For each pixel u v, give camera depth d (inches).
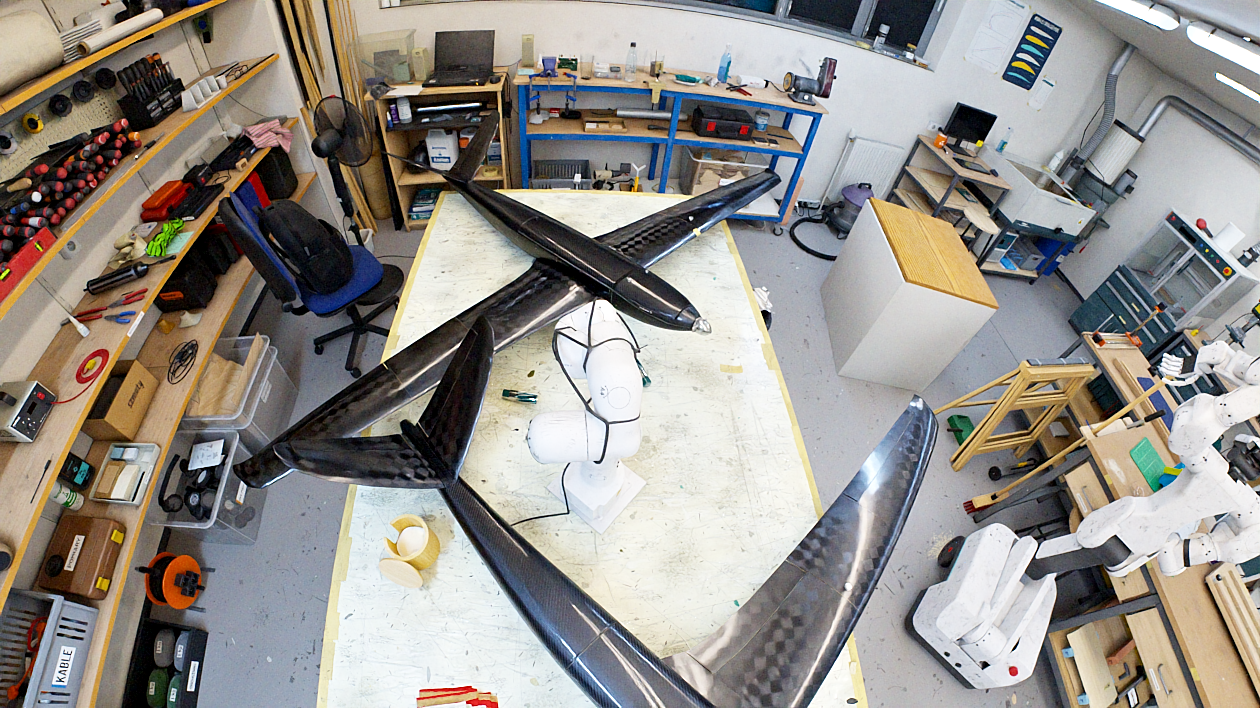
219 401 65.26
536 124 99.31
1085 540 43.62
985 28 89.55
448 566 36.87
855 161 124.50
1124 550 39.89
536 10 86.66
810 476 46.19
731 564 39.91
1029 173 118.47
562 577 33.00
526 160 101.97
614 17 90.37
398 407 39.37
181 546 58.49
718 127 101.92
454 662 32.10
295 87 74.42
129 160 38.16
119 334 39.68
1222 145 76.91
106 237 46.18
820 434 89.37
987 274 139.44
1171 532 34.28
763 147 105.39
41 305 35.56
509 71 98.16
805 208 143.26
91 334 38.95
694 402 50.35
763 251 124.27
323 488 70.51
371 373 42.07
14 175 28.80
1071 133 115.44
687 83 92.21
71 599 31.76
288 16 63.13
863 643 64.74
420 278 57.48
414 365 42.30
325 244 65.03
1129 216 116.60
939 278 76.83
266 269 57.78
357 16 78.69
